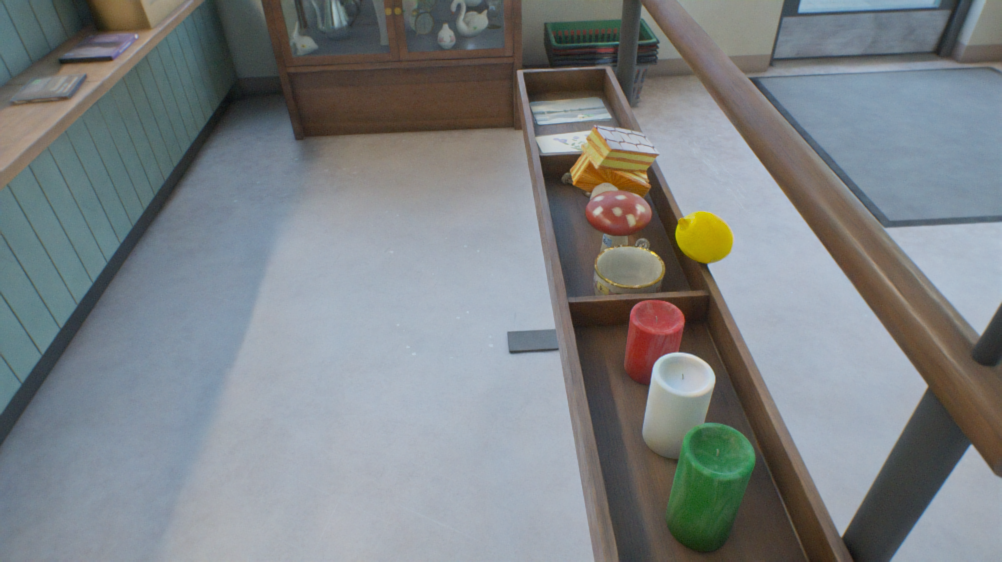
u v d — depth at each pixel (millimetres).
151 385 1729
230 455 1546
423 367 1754
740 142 2717
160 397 1695
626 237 904
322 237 2251
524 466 1500
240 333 1879
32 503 1458
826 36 3322
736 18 3133
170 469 1520
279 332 1878
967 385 399
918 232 2180
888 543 510
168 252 2206
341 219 2338
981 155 2564
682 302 799
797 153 620
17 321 1602
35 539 1389
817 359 1738
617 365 765
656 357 709
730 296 1949
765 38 3200
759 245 2146
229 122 3006
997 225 2199
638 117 2931
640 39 2997
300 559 1338
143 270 2130
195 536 1385
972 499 1404
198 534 1388
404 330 1871
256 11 3007
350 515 1414
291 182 2556
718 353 775
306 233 2273
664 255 930
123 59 1707
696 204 2352
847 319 1857
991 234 2160
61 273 1777
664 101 3058
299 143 2819
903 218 2236
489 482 1469
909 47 3380
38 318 1677
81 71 1647
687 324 817
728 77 772
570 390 705
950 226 2202
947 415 423
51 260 1741
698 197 2389
